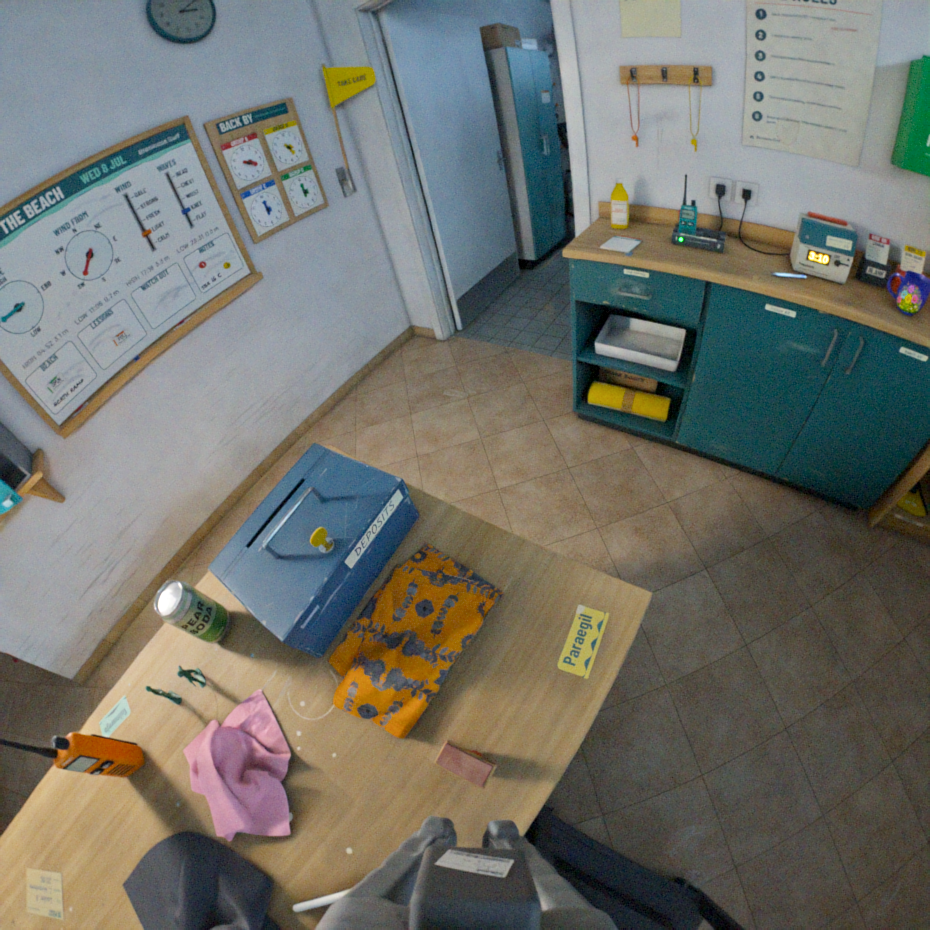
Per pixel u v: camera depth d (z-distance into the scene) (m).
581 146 1.259
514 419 1.985
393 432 2.093
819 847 0.495
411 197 1.939
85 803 0.280
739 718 0.866
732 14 0.621
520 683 0.390
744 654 1.001
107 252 1.041
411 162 1.836
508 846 0.125
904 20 0.322
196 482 1.713
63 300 0.957
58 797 0.277
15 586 0.959
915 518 0.946
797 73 0.639
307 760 0.351
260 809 0.304
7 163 0.604
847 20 0.430
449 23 1.541
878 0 0.331
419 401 2.230
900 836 0.392
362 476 0.531
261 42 1.122
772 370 1.059
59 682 1.241
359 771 0.340
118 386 1.167
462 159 2.097
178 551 1.686
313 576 0.434
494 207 2.552
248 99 1.233
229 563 0.465
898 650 0.778
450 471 1.831
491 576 0.492
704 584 1.213
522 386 2.150
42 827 0.234
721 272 0.978
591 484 1.627
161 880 0.221
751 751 0.782
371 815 0.302
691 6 0.668
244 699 0.411
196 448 1.672
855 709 0.728
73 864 0.207
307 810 0.307
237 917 0.201
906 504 0.988
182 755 0.352
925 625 0.778
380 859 0.265
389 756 0.350
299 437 2.210
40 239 0.805
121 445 1.335
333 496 0.516
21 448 0.916
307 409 2.209
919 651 0.735
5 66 0.433
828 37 0.501
